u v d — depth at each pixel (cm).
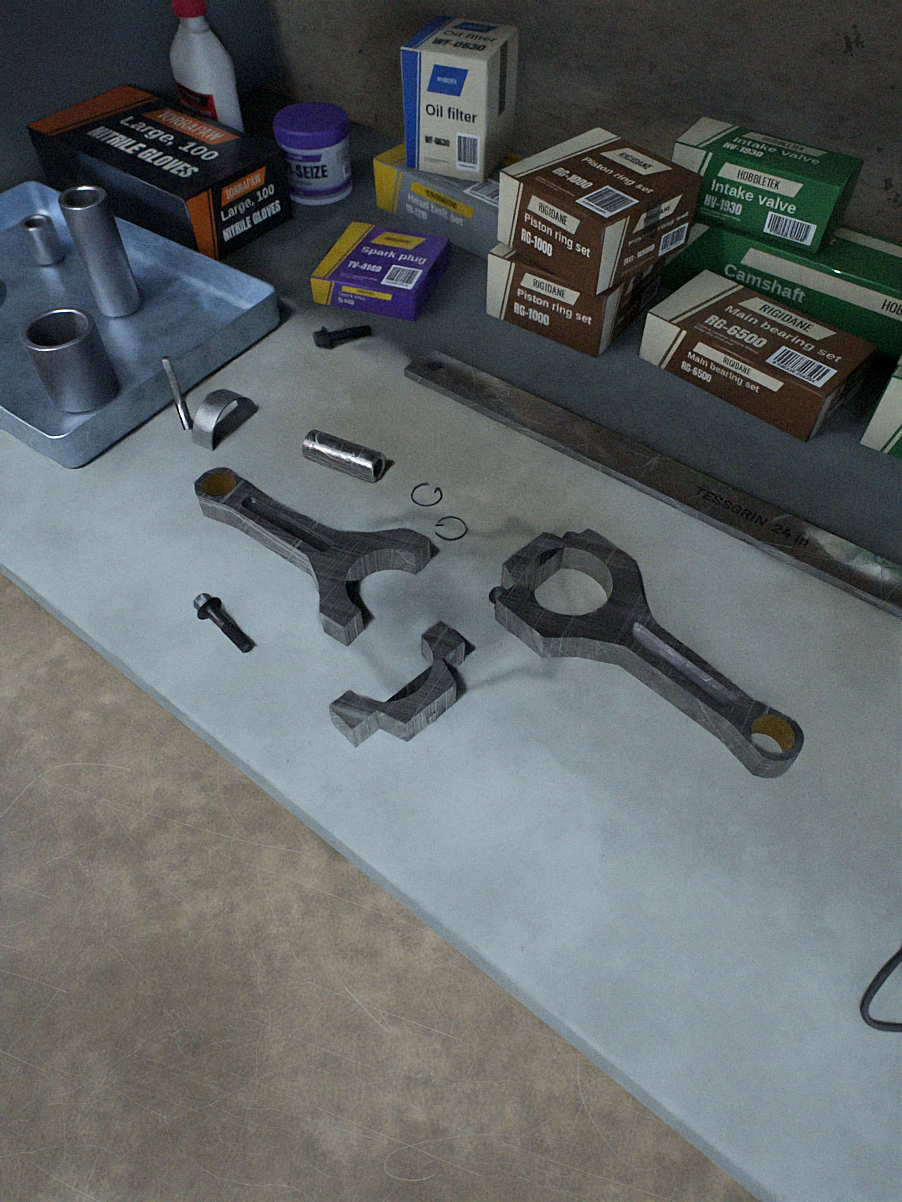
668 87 80.9
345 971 64.0
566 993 42.4
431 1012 62.2
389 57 98.8
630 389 70.5
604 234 64.0
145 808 72.1
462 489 63.7
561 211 65.8
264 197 83.1
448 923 44.5
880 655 54.3
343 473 64.9
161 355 73.6
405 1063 60.3
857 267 68.5
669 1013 41.8
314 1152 57.1
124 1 88.1
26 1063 60.5
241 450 66.5
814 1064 40.4
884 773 49.4
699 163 70.3
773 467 64.8
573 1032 41.6
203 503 61.0
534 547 57.2
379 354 73.7
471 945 43.9
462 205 80.3
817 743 50.6
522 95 91.1
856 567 57.4
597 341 71.7
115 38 89.3
